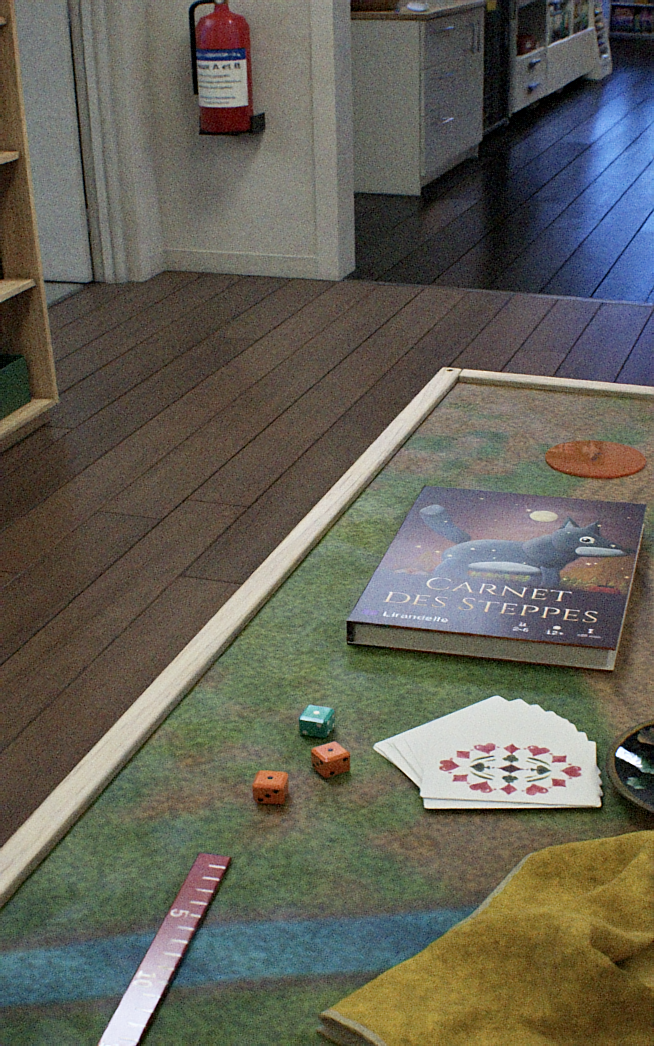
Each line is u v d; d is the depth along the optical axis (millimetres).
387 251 4972
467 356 3892
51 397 3441
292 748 797
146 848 715
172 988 621
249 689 855
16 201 3165
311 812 742
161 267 4761
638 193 5877
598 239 5119
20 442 3370
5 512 3005
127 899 678
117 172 4446
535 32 7816
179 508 3007
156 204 4648
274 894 681
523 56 7414
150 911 670
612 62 10446
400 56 5524
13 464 3246
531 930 608
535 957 602
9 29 2927
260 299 4438
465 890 681
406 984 606
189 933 650
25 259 3244
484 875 691
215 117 4250
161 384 3724
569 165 6460
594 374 3746
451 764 772
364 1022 577
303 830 728
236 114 4247
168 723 822
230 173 4526
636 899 629
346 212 4565
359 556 1015
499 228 5283
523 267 4755
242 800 753
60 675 2395
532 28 7808
